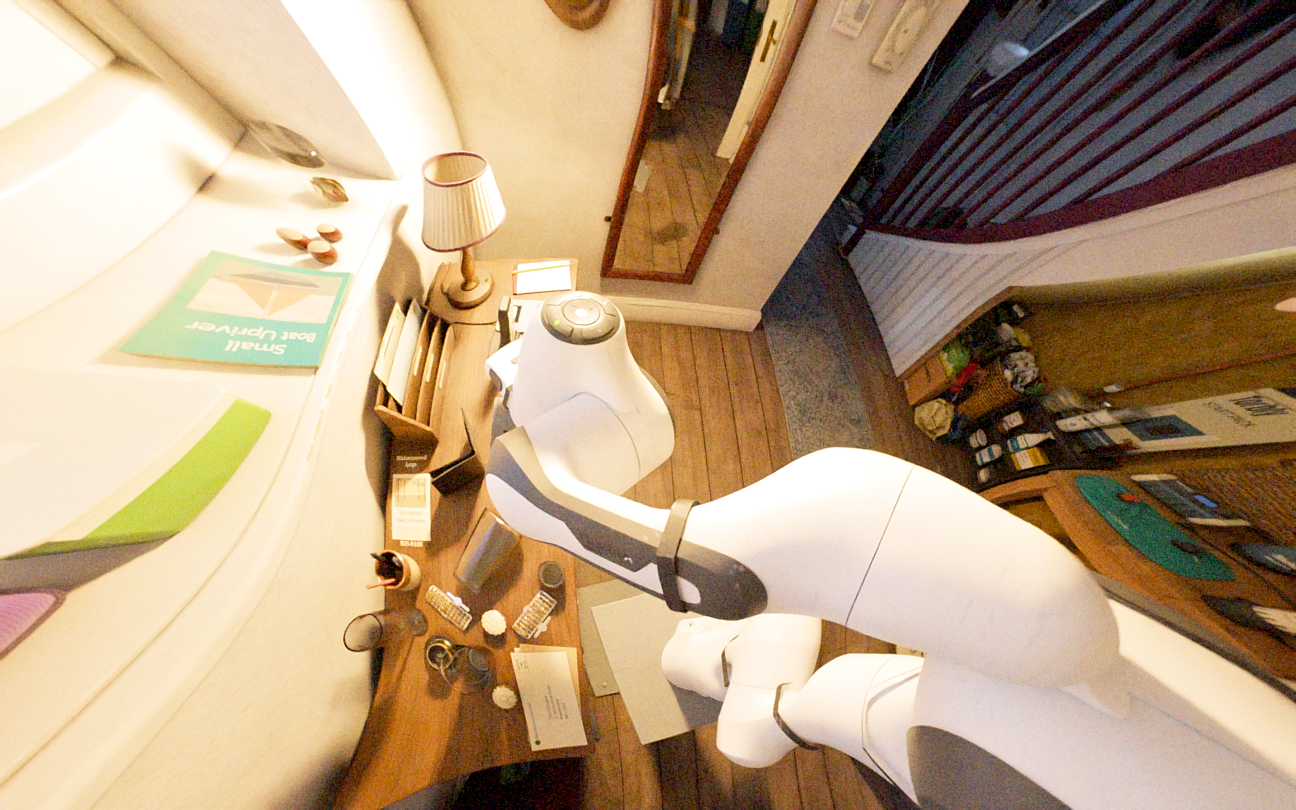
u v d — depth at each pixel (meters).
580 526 0.263
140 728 0.321
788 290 2.344
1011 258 1.418
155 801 0.372
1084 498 1.273
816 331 2.267
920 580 0.165
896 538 0.180
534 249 1.476
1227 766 0.152
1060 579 0.140
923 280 1.949
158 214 0.484
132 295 0.442
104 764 0.314
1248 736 0.159
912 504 0.185
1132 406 1.555
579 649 0.698
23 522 0.310
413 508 0.710
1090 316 1.785
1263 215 1.085
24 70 0.465
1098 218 1.240
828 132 0.985
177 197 0.500
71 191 0.446
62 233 0.436
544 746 0.587
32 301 0.418
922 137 2.642
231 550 0.360
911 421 2.232
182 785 0.383
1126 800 0.144
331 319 0.477
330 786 0.532
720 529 0.224
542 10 0.731
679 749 1.279
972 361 1.934
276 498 0.382
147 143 0.495
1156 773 0.148
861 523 0.194
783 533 0.210
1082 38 1.402
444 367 0.790
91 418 0.339
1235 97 1.147
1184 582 1.181
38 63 0.473
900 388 2.310
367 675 0.565
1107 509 1.265
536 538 0.318
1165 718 0.158
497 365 0.445
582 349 0.322
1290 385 1.499
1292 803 0.149
